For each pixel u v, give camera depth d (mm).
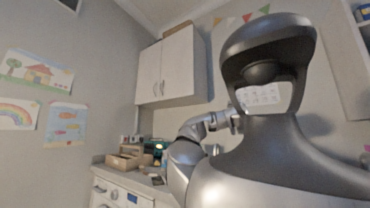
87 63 996
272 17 131
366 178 90
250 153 131
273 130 134
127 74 1299
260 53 145
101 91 1060
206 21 1376
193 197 141
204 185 136
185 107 1306
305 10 887
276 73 159
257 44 132
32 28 763
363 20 561
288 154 114
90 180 921
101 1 1155
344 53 627
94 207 845
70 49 912
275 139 128
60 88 838
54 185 763
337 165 100
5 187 621
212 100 1151
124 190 704
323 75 770
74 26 950
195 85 944
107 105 1089
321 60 788
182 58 1038
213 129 368
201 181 142
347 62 616
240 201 111
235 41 146
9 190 629
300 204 93
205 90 1119
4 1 686
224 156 150
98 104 1028
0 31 663
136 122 1304
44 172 735
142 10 1456
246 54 147
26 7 752
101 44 1108
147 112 1470
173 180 191
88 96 974
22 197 660
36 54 763
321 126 732
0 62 652
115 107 1148
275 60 153
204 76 1140
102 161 985
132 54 1385
